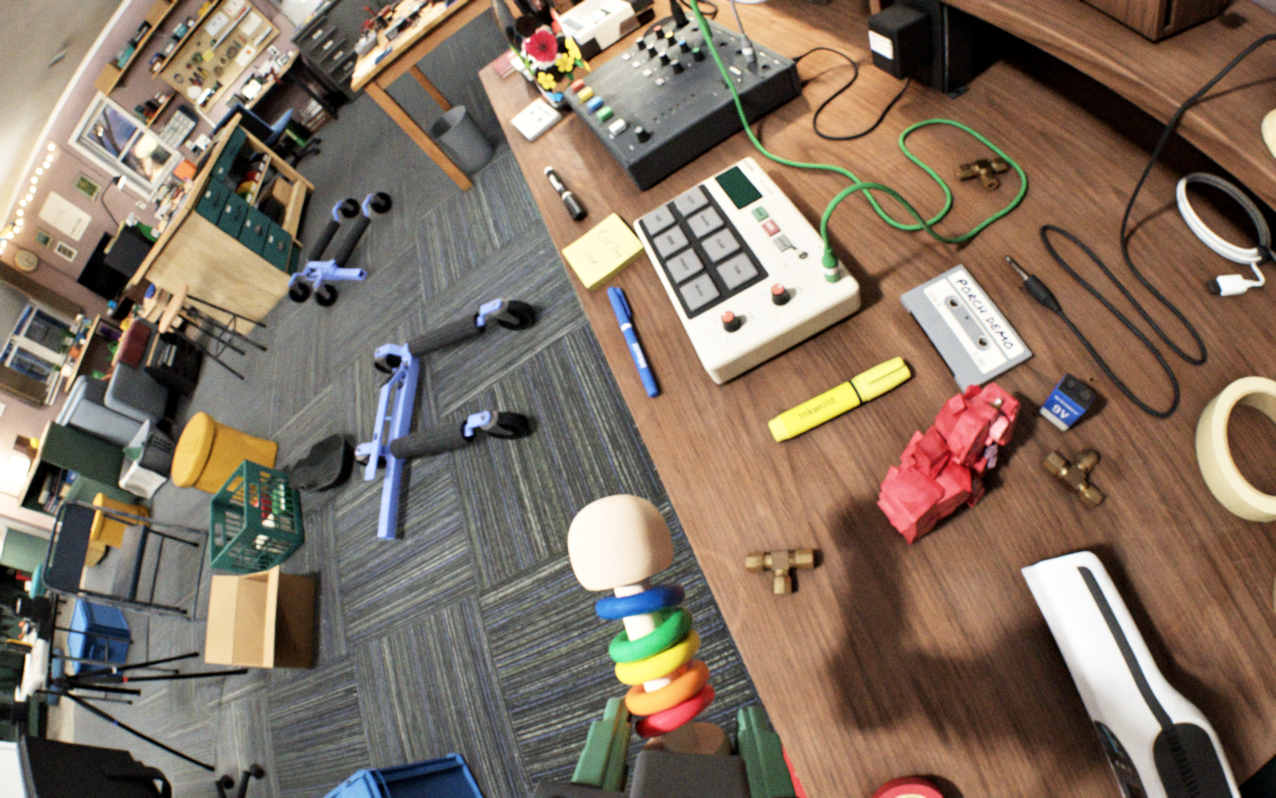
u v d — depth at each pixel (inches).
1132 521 9.67
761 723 7.29
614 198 23.89
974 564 11.44
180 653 75.78
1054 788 7.94
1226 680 6.65
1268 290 9.08
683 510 15.94
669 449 17.08
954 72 16.96
